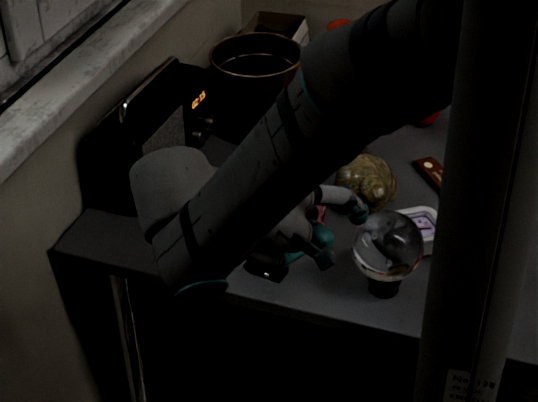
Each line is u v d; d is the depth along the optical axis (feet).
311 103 1.967
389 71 1.820
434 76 1.774
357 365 4.887
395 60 1.798
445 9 1.607
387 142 5.043
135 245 4.341
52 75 4.018
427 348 1.647
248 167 2.250
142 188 2.725
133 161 4.267
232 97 4.823
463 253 1.451
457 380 1.630
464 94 1.300
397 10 1.789
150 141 4.315
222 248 2.456
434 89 1.795
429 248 4.192
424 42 1.691
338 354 4.961
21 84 3.957
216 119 4.904
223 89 4.845
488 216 1.386
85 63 4.105
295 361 4.920
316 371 4.857
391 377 4.804
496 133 1.292
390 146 5.009
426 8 1.644
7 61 3.867
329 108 1.943
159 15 4.546
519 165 1.321
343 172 4.446
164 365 6.253
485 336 1.553
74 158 4.443
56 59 4.146
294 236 3.062
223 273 2.603
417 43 1.753
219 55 4.990
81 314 4.857
